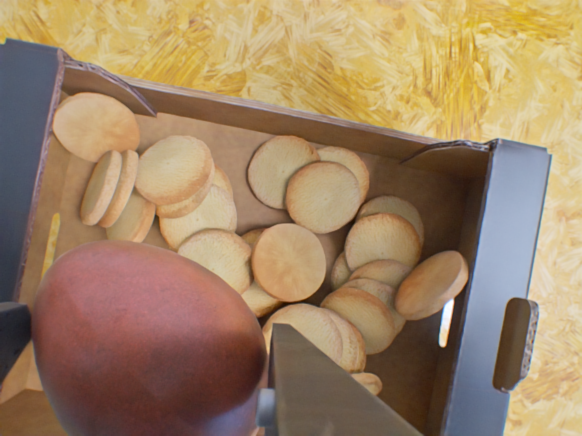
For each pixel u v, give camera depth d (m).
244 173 0.383
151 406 0.090
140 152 0.378
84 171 0.375
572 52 0.407
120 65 0.384
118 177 0.323
